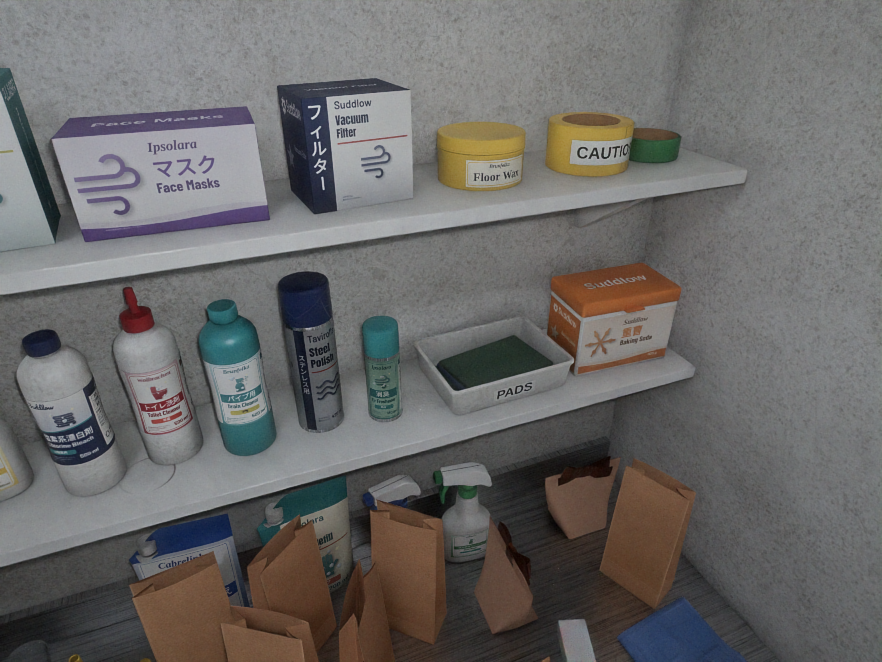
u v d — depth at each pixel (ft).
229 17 2.169
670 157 2.687
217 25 2.167
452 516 3.487
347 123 2.022
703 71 2.837
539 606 3.344
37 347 2.071
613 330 2.982
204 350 2.305
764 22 2.495
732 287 2.928
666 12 2.809
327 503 3.153
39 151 2.149
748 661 3.067
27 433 2.632
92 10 2.013
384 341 2.535
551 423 3.918
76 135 1.774
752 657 3.085
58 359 2.119
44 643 3.152
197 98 2.255
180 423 2.447
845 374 2.465
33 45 2.000
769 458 2.920
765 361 2.829
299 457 2.556
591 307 2.854
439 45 2.493
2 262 1.778
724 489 3.251
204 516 3.218
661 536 3.128
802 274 2.559
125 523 2.269
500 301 3.269
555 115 2.643
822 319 2.513
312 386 2.562
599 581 3.480
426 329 3.173
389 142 2.121
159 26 2.104
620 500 3.255
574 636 3.087
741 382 2.992
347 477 3.471
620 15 2.730
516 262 3.182
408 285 2.999
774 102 2.524
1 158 1.735
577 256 3.319
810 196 2.455
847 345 2.432
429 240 2.921
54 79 2.065
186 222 1.984
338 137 2.030
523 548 3.685
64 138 1.752
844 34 2.207
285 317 2.420
